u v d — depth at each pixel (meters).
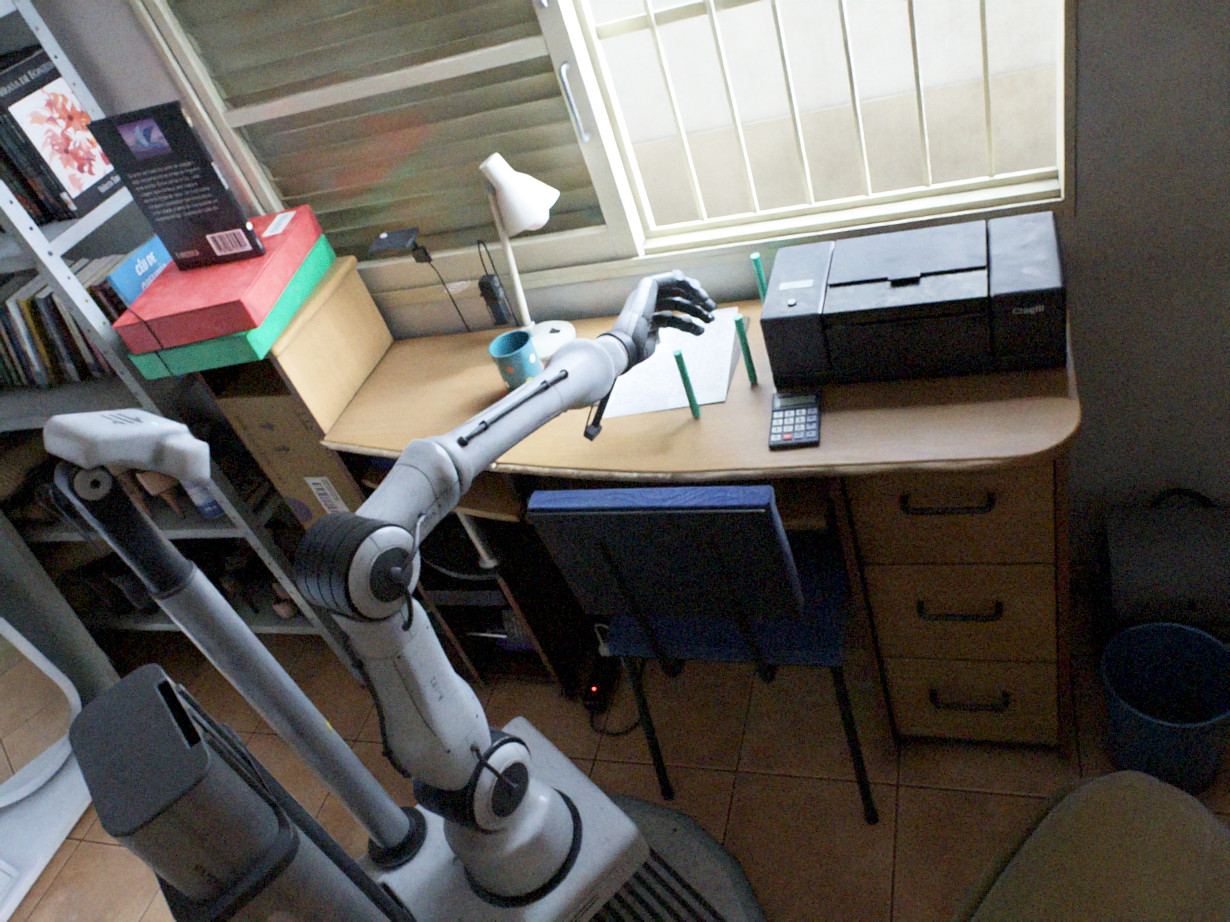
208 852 0.851
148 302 1.670
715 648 1.611
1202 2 1.259
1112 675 1.684
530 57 1.548
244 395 1.883
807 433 1.376
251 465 2.273
